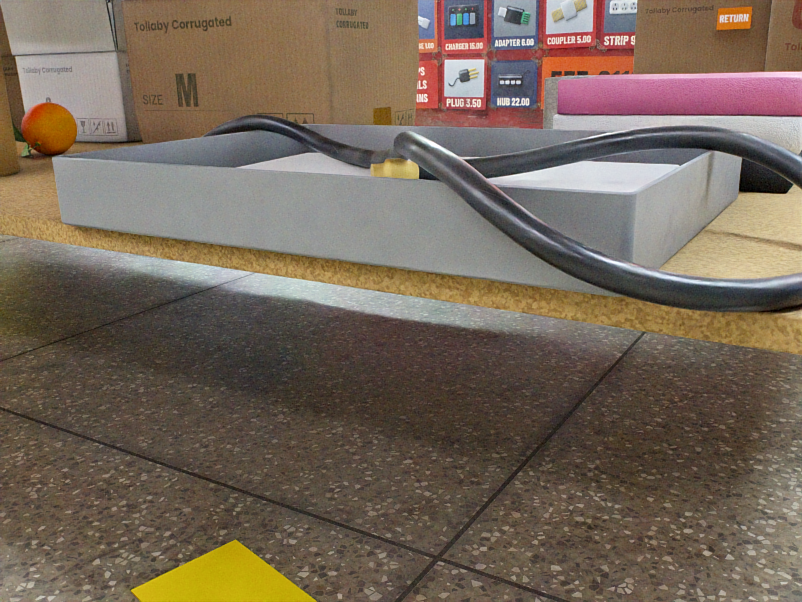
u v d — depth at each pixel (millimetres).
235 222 482
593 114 679
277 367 834
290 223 459
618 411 709
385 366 828
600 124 680
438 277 426
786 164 457
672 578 481
